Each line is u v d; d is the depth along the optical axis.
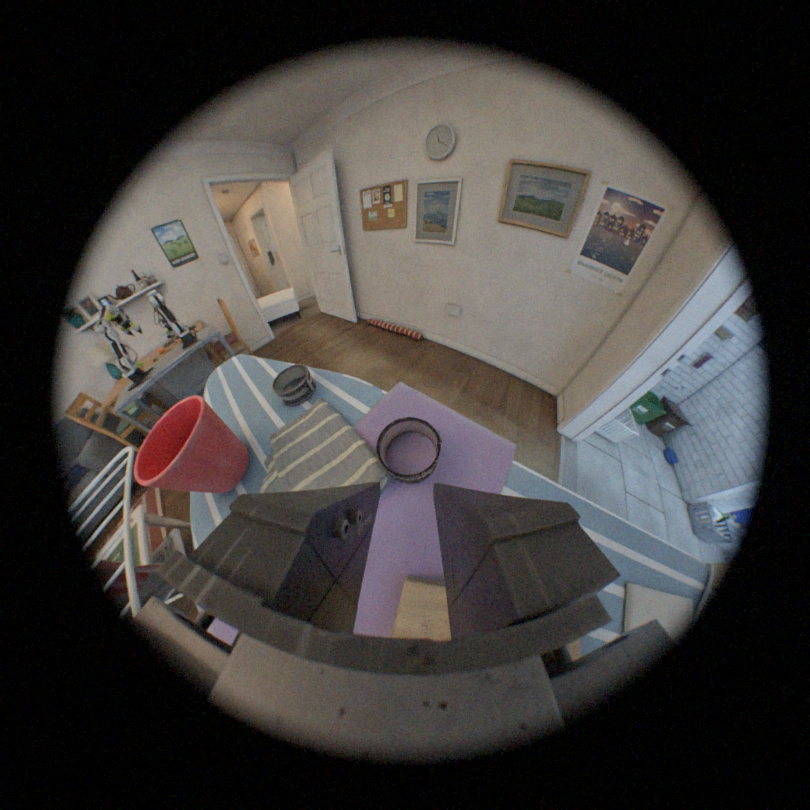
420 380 1.557
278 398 0.247
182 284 0.871
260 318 1.825
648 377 0.545
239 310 1.532
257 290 3.972
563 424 1.146
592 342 0.978
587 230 0.574
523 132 0.373
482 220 0.899
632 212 0.353
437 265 1.350
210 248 0.929
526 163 0.492
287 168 0.981
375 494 0.099
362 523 0.067
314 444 0.191
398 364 1.697
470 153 0.588
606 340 0.879
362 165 0.887
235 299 1.428
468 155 0.602
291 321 2.498
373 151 0.768
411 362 1.721
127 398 0.411
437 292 1.549
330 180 0.963
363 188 1.058
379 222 1.266
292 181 1.084
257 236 2.316
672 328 0.360
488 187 0.712
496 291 1.233
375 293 1.966
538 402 1.420
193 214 0.633
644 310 0.527
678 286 0.302
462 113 0.405
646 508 0.685
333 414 0.218
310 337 2.086
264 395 0.251
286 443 0.191
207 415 0.117
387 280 1.744
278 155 0.819
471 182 0.733
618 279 0.621
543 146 0.384
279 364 0.305
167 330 0.712
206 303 1.163
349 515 0.053
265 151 0.707
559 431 1.193
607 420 0.855
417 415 0.230
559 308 1.008
